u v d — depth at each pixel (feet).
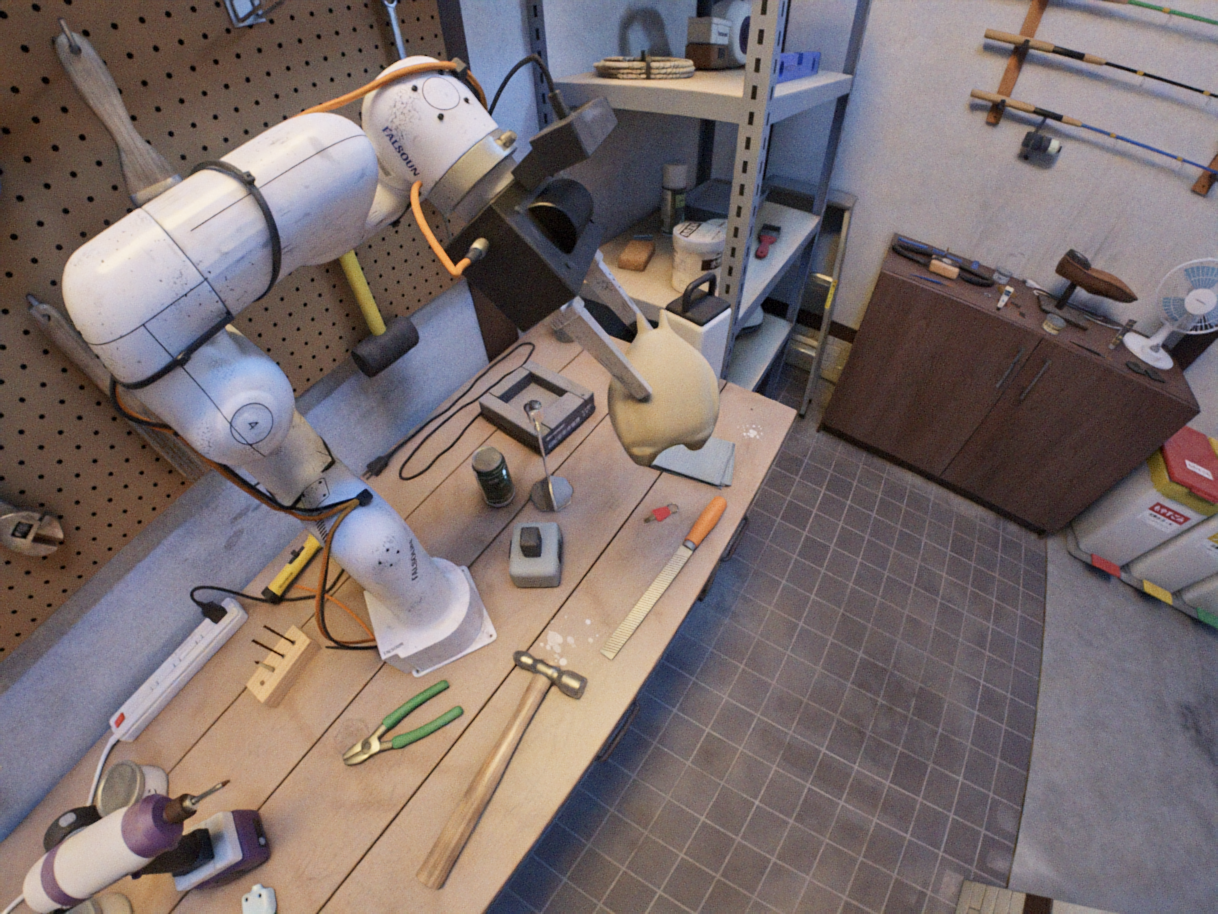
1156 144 2.735
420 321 2.509
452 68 0.822
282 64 1.221
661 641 1.933
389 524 1.336
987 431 4.652
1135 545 4.127
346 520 1.269
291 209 0.683
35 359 0.982
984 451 4.834
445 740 1.669
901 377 4.966
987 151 3.743
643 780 3.777
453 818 1.420
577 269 1.056
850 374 5.387
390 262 2.078
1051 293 4.161
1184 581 3.900
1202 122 2.411
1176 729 3.335
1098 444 3.821
